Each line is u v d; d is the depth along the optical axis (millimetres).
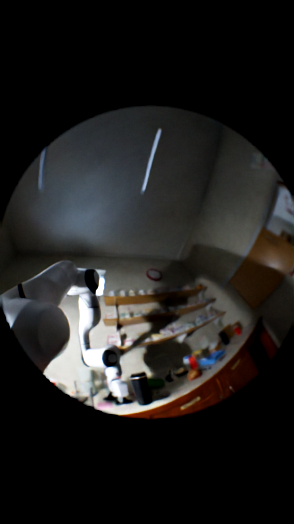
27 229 927
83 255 1670
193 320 1122
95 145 673
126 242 1826
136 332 880
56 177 742
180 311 1032
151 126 634
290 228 1672
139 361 634
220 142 750
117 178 1114
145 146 870
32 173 460
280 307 406
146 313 928
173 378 422
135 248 1959
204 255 1629
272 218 2618
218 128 566
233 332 823
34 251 1218
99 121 399
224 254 1234
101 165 914
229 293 1105
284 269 418
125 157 932
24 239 977
